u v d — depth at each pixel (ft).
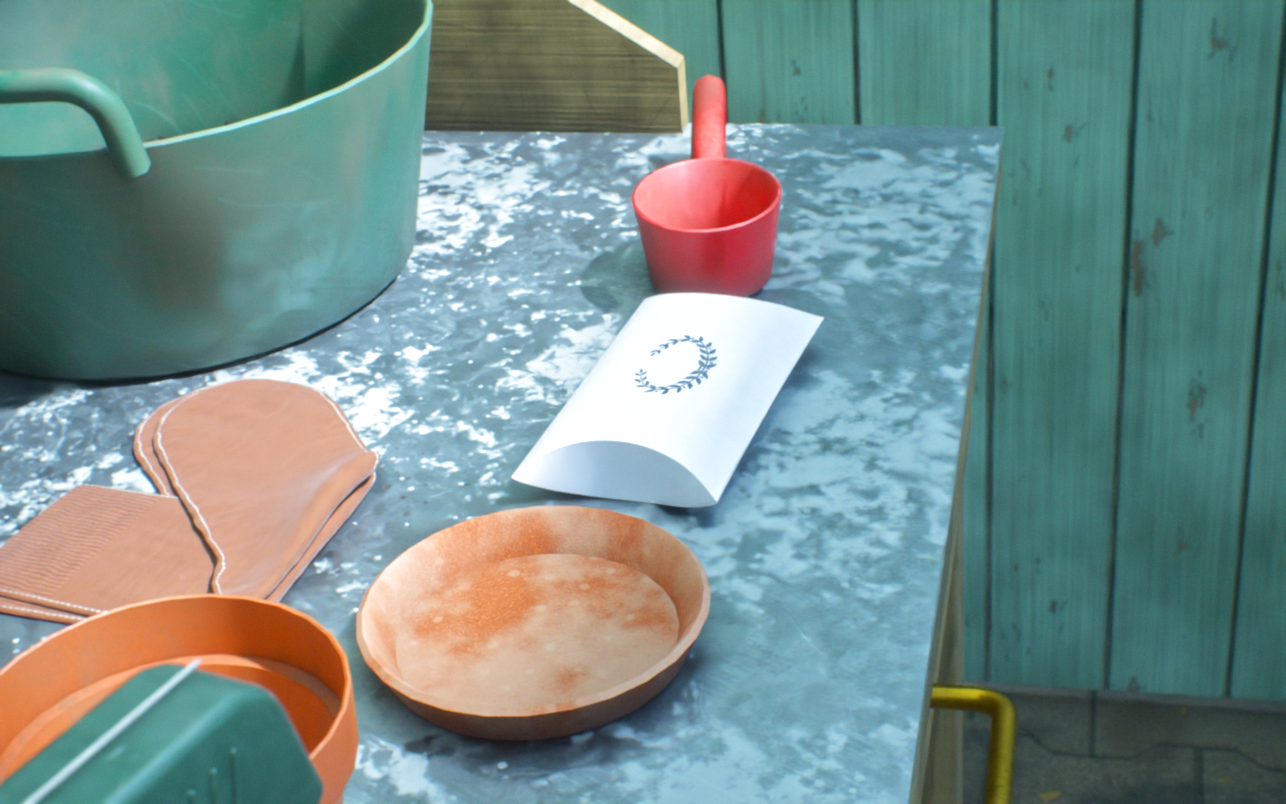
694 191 3.281
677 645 2.264
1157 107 5.518
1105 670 6.754
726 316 2.907
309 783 1.245
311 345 3.116
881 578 2.469
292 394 2.949
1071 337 5.923
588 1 3.707
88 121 3.643
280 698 1.999
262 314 3.036
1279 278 5.703
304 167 2.936
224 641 2.012
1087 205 5.703
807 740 2.212
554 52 3.725
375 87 2.990
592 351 3.034
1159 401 5.973
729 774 2.172
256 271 2.984
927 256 3.235
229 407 2.928
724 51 5.694
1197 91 5.473
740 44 5.669
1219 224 5.654
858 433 2.772
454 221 3.484
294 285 3.043
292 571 2.530
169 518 2.666
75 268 2.896
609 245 3.355
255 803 1.196
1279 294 5.728
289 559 2.508
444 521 2.651
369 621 2.355
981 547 6.360
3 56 3.530
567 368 2.993
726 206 3.286
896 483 2.654
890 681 2.292
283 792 1.221
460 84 3.796
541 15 3.692
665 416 2.671
